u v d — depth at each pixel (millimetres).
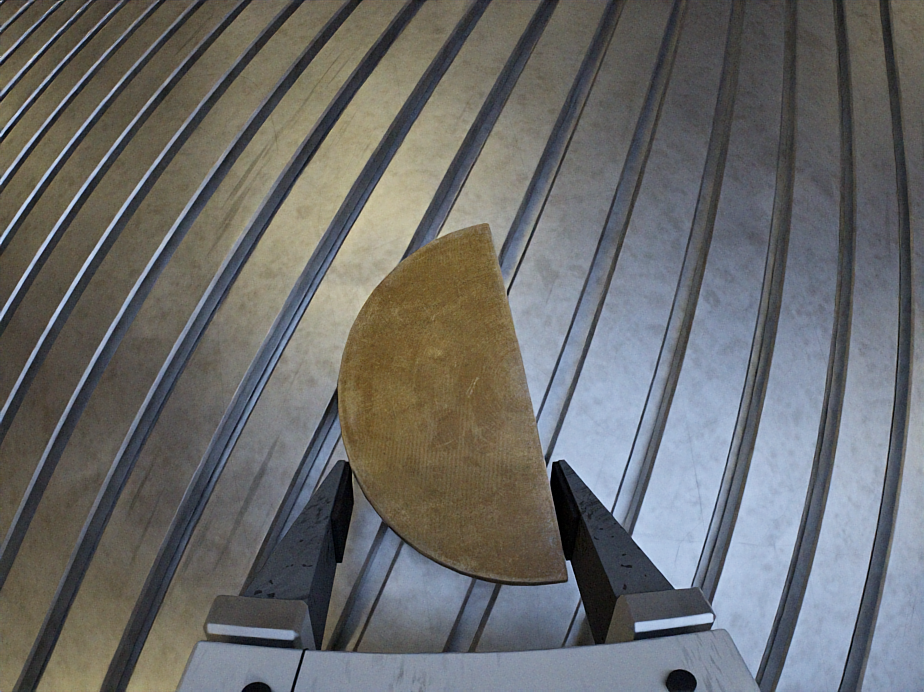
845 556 181
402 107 270
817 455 209
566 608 183
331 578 151
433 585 188
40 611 184
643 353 217
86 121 285
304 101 276
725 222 238
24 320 235
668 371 226
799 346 215
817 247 232
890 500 192
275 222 247
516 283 230
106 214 256
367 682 91
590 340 220
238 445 209
